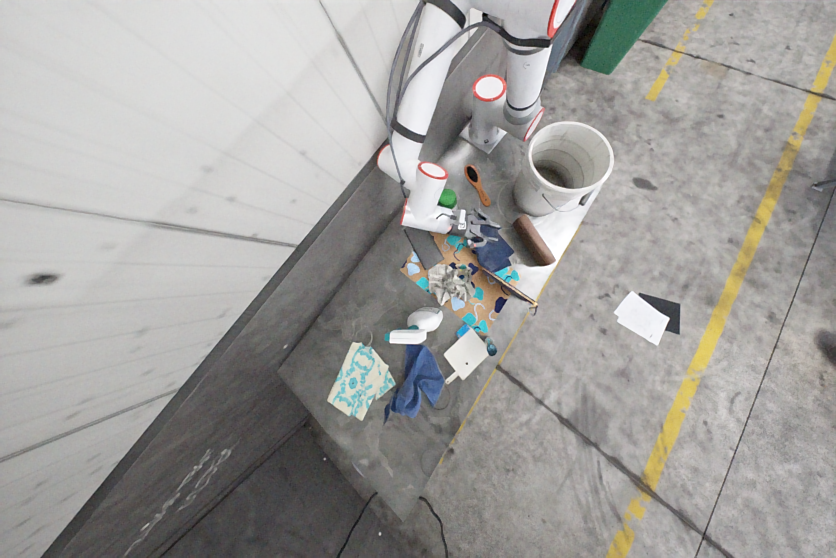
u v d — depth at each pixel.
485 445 1.319
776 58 1.768
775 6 1.902
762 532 1.087
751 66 1.776
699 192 1.561
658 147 1.689
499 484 1.262
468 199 0.814
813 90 1.659
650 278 1.452
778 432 1.177
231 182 0.322
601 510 1.180
